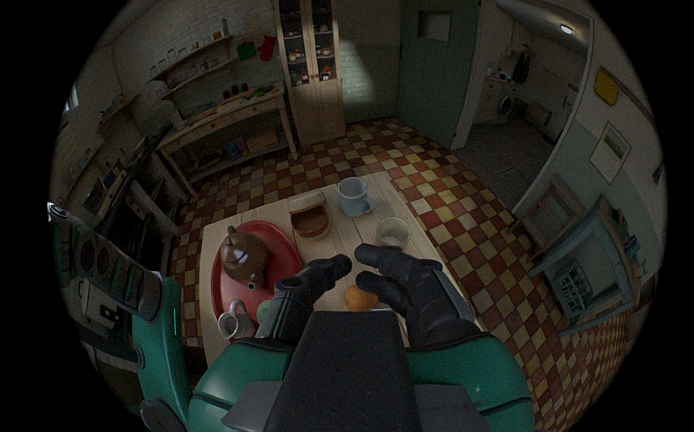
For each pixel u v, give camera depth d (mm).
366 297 365
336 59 1550
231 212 1601
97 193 412
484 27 928
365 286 131
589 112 446
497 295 1036
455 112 1740
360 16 1429
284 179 1858
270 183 1830
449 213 1524
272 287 434
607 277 422
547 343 667
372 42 1739
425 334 50
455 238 1368
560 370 432
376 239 446
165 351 201
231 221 573
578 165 690
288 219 574
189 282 1119
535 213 1208
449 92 1663
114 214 546
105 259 113
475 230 1401
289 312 68
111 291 121
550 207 974
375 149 2131
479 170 1891
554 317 783
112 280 134
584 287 631
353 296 366
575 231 769
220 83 1460
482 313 977
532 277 1061
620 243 269
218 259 464
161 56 768
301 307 76
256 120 2012
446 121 1914
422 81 1890
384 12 1432
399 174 1846
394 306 104
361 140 2265
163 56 786
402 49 1820
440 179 1798
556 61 1543
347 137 2329
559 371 431
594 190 582
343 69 1931
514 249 1249
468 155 2072
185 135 1248
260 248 423
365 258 128
